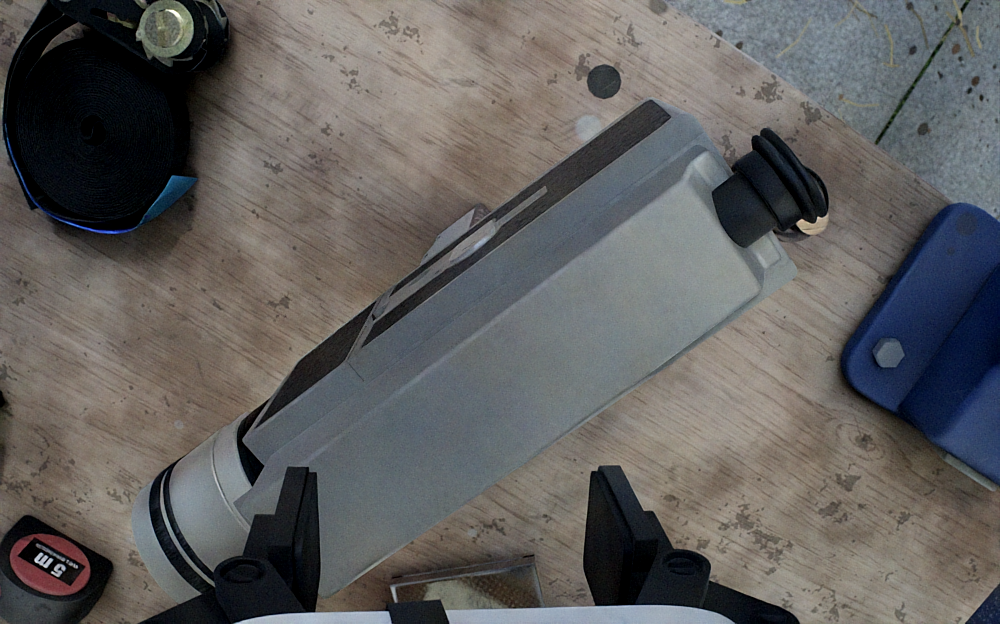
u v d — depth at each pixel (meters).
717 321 0.248
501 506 0.554
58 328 0.522
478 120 0.484
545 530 0.559
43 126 0.461
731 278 0.245
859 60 1.311
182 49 0.424
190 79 0.478
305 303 0.516
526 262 0.272
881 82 1.320
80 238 0.505
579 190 0.265
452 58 0.474
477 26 0.469
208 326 0.521
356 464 0.256
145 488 0.342
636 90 0.478
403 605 0.152
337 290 0.513
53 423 0.541
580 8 0.466
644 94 0.479
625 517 0.197
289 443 0.288
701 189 0.242
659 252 0.242
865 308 0.514
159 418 0.539
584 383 0.251
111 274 0.512
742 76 0.475
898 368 0.510
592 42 0.471
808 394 0.530
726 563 0.566
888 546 0.562
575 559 0.565
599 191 0.265
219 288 0.514
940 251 0.488
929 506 0.553
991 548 0.563
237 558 0.176
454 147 0.489
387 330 0.279
